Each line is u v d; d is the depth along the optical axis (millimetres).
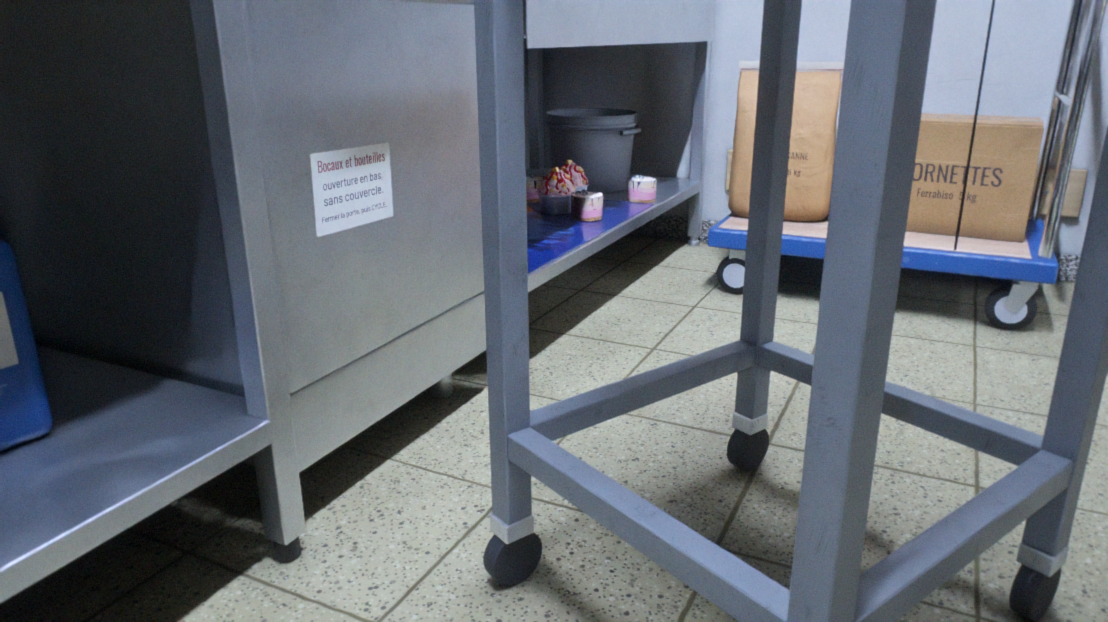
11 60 1023
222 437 886
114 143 982
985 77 2054
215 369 1020
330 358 1032
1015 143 1754
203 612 911
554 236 1743
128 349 1089
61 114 1010
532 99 2550
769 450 1258
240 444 889
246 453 899
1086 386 796
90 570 984
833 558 550
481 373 1547
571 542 1033
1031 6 1969
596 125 2130
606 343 1693
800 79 1953
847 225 490
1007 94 2044
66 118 1008
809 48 2218
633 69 2453
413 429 1330
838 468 532
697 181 2386
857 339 501
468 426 1339
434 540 1039
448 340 1299
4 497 773
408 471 1202
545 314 1868
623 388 990
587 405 947
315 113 949
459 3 1090
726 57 2322
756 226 1084
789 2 985
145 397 985
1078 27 1879
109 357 1113
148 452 855
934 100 2120
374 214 1071
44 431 881
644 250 2411
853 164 479
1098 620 893
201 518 1088
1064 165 1619
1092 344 784
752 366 1138
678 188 2281
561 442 1285
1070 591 939
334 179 993
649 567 984
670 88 2420
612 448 1266
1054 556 856
